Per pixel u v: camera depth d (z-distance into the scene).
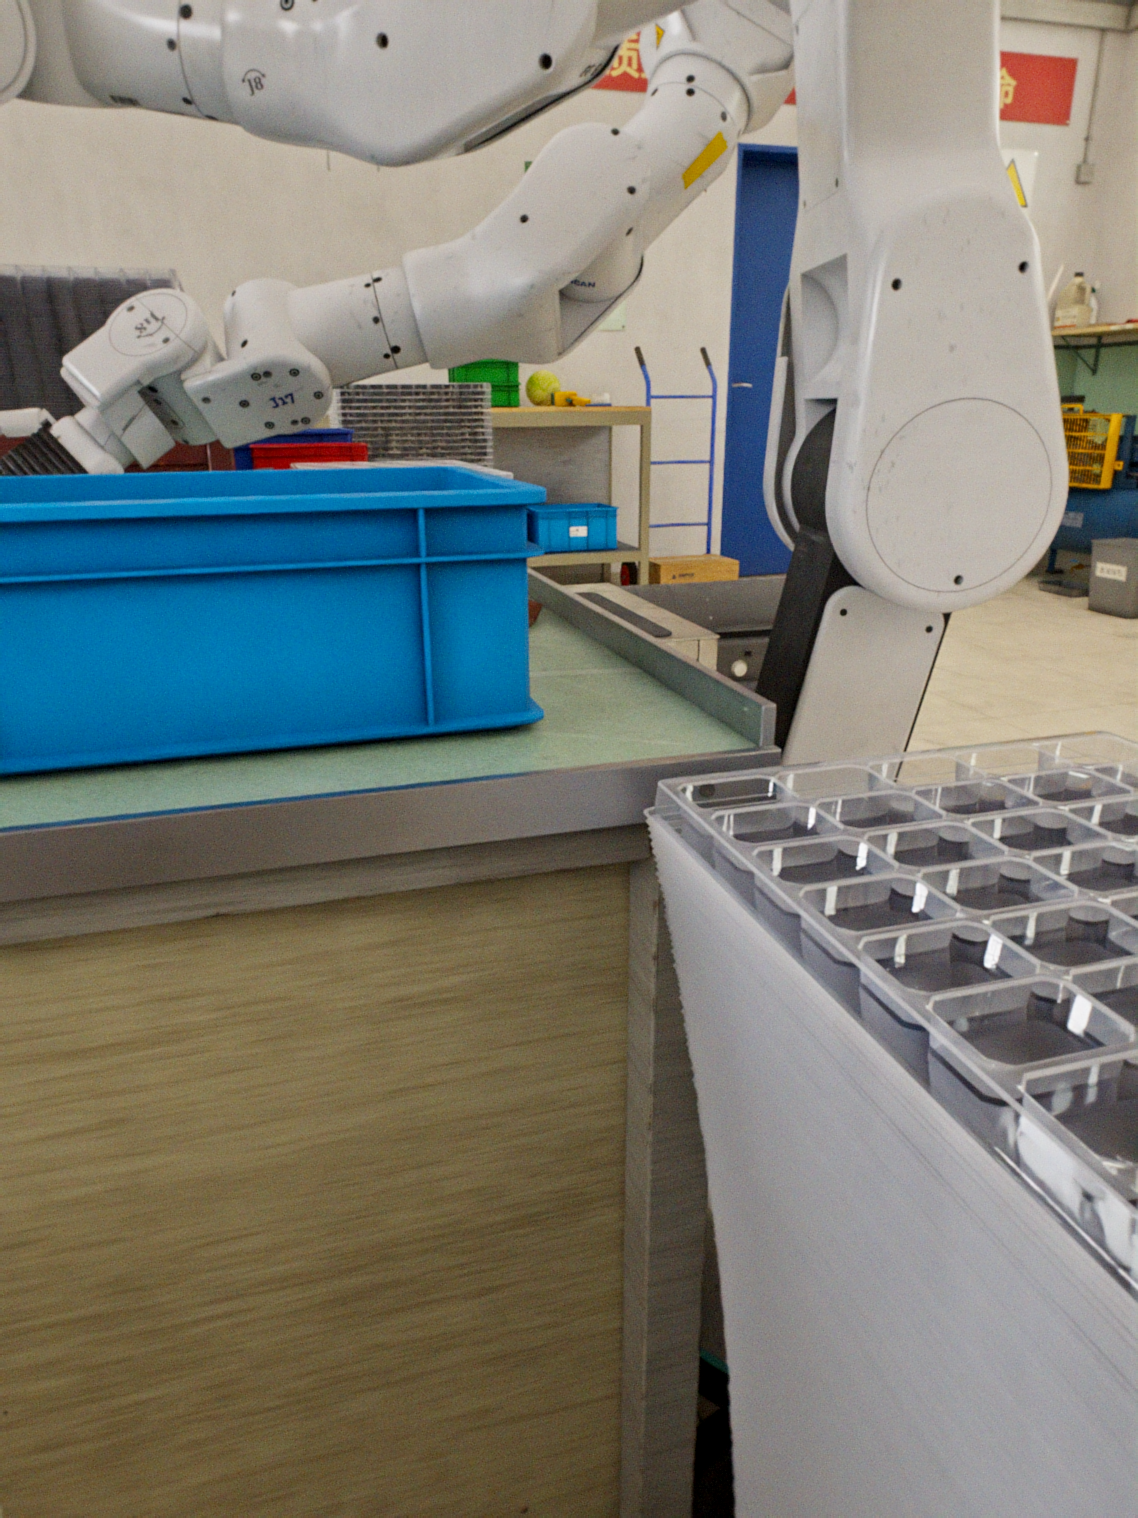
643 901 0.546
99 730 0.475
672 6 0.515
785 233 5.193
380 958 0.540
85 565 0.451
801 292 0.776
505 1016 0.574
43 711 0.466
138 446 0.810
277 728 0.499
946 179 0.641
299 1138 0.562
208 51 0.551
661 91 0.811
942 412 0.653
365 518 0.479
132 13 0.551
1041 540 0.685
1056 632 4.278
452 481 0.668
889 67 0.633
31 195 4.097
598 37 0.514
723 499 5.348
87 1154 0.529
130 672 0.471
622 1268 0.662
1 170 4.044
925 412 0.653
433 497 0.475
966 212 0.615
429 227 4.543
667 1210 0.600
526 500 0.488
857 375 0.649
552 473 4.977
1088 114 5.241
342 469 0.674
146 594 0.462
